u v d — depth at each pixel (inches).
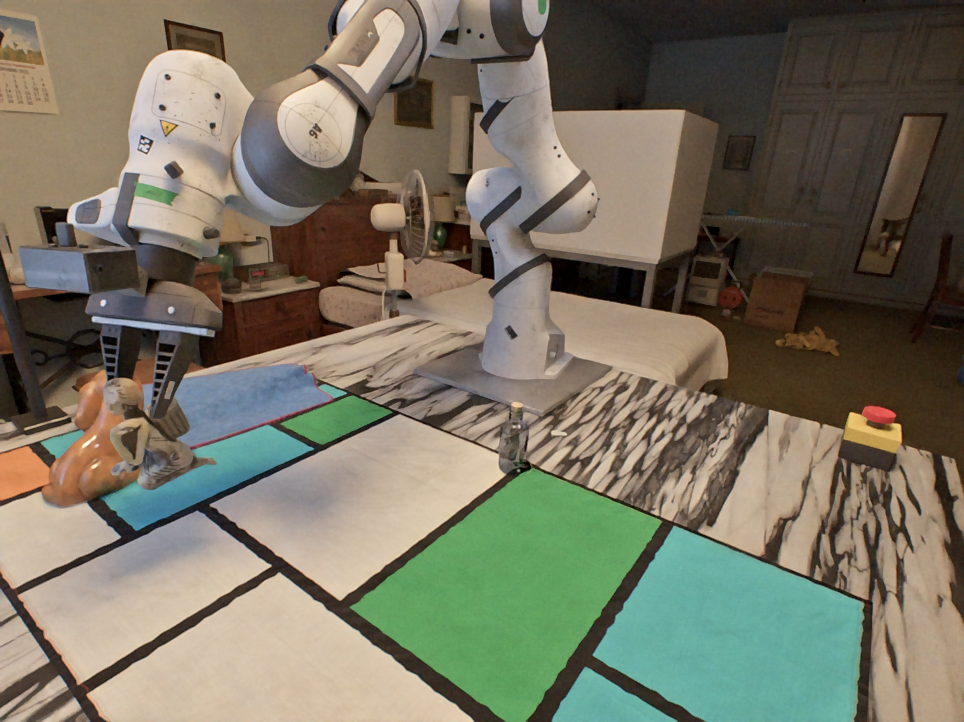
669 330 95.05
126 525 23.62
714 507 27.01
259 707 16.12
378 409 35.78
